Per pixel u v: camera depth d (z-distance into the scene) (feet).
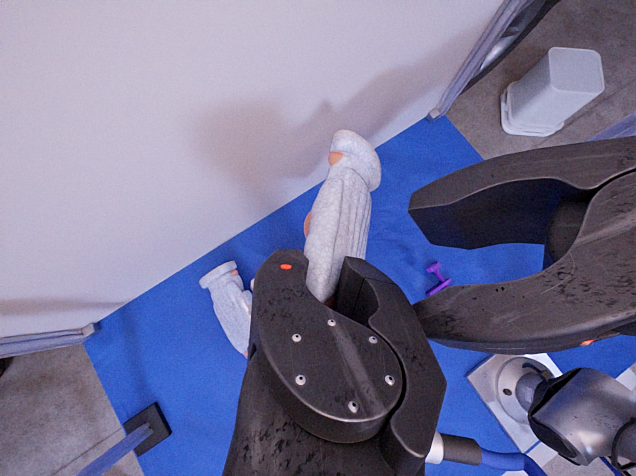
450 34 1.208
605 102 4.925
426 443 0.238
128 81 0.604
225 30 0.631
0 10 0.414
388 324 0.370
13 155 0.596
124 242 1.117
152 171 0.873
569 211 0.402
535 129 4.590
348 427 0.248
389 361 0.313
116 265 1.233
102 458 1.174
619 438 1.022
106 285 1.338
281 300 0.379
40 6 0.434
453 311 0.427
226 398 1.572
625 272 0.319
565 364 1.607
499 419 1.515
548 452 1.522
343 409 0.253
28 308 1.120
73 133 0.630
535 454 1.520
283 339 0.317
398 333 0.358
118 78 0.587
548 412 1.206
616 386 1.155
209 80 0.716
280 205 1.778
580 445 1.095
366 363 0.305
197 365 1.609
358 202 0.728
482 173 0.467
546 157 0.412
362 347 0.325
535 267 1.724
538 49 5.161
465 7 1.101
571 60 3.972
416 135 1.915
